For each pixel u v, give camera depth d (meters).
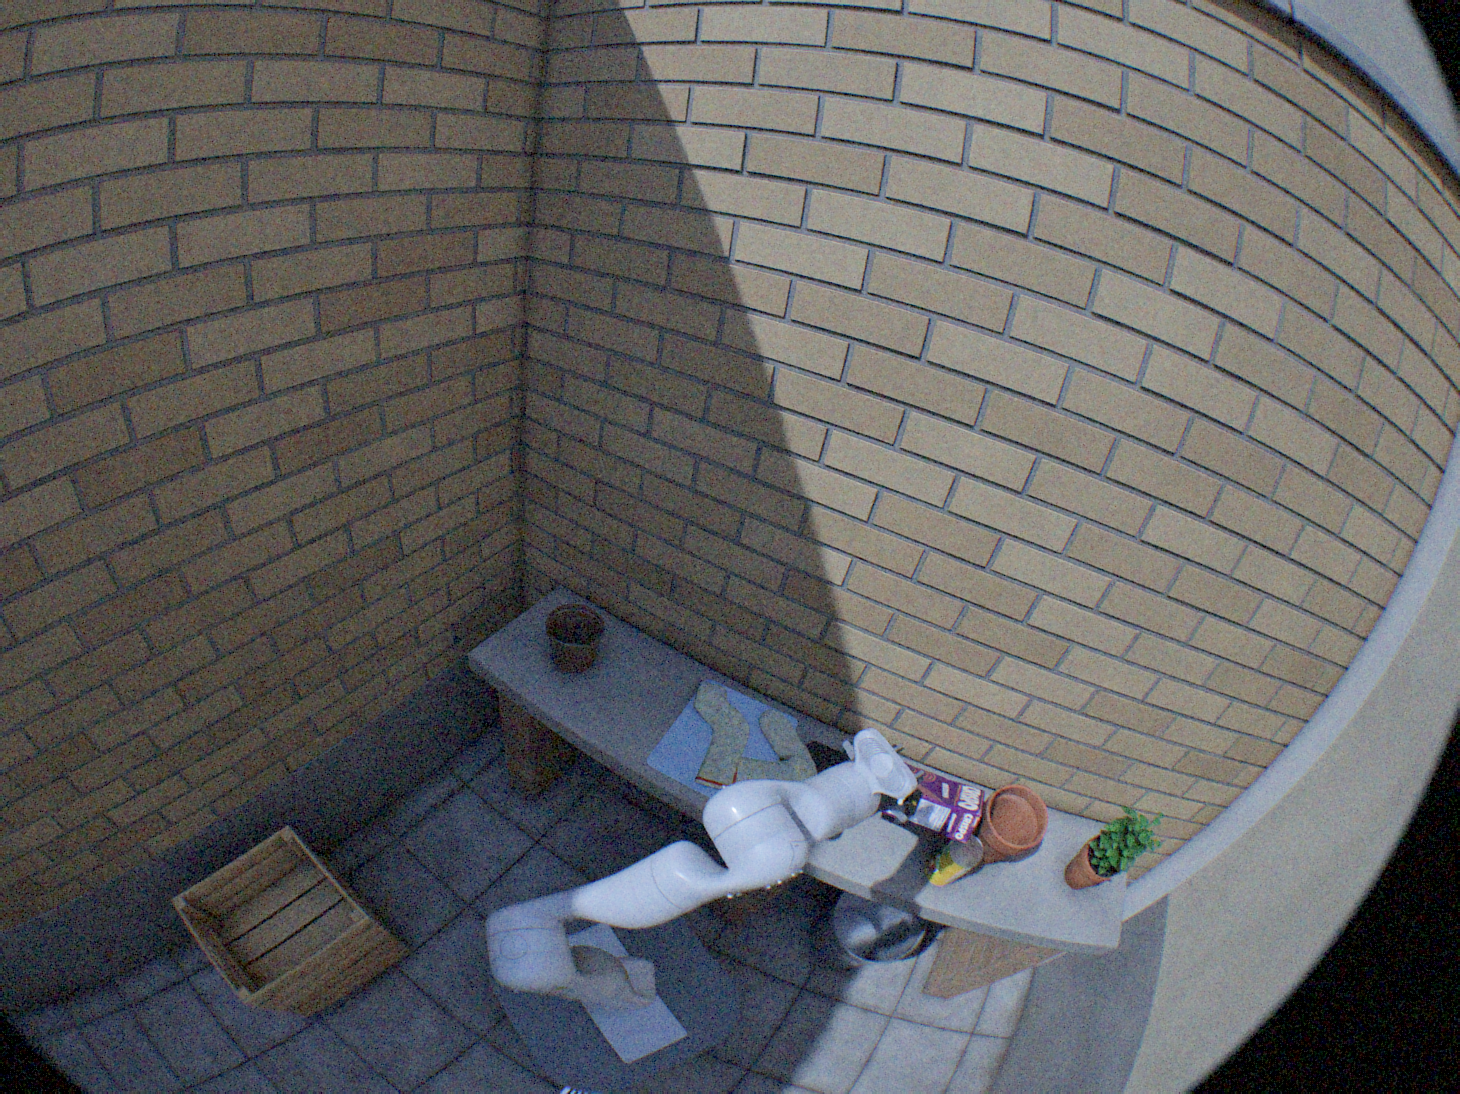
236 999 0.511
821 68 0.701
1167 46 0.376
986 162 0.616
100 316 0.475
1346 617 0.291
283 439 0.794
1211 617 0.524
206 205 0.564
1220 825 0.438
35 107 0.286
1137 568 0.611
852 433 0.864
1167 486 0.560
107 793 0.507
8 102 0.246
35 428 0.417
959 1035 0.571
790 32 0.705
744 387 0.952
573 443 1.232
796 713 1.083
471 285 1.047
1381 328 0.218
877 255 0.754
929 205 0.685
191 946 0.591
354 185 0.758
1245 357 0.437
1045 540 0.706
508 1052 0.638
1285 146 0.293
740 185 0.842
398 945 0.804
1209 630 0.525
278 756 0.898
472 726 1.538
